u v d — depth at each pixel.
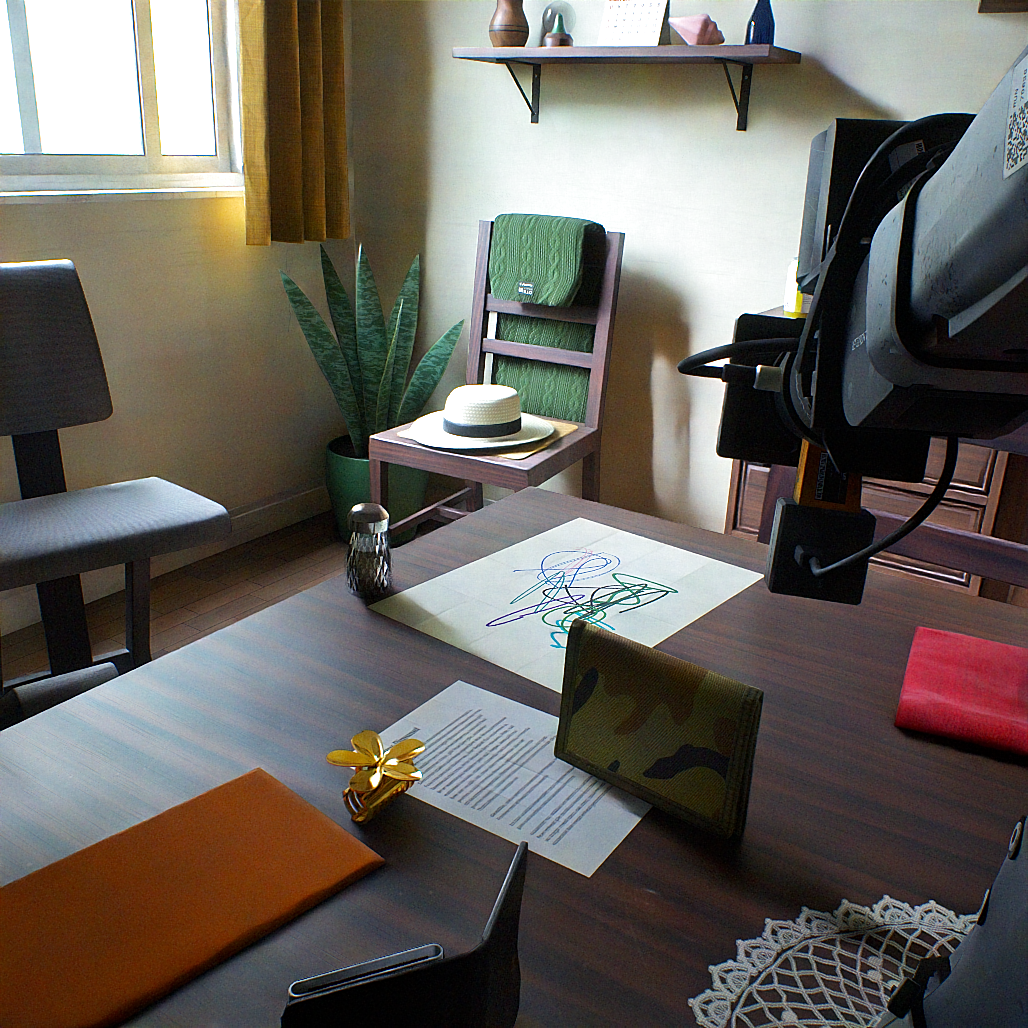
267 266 2.789
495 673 0.742
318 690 0.709
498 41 2.469
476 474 2.281
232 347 2.749
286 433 2.994
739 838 0.576
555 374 2.612
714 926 0.511
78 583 1.952
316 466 3.135
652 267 2.551
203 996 0.457
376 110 2.881
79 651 1.980
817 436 0.453
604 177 2.556
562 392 2.611
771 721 0.695
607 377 2.534
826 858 0.563
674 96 2.403
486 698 0.708
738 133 2.344
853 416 0.353
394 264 2.995
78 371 1.842
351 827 0.572
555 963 0.484
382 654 0.762
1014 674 0.763
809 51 2.213
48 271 1.817
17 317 1.779
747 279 2.426
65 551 1.597
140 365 2.516
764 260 2.391
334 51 2.670
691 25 2.192
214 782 0.606
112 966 0.468
